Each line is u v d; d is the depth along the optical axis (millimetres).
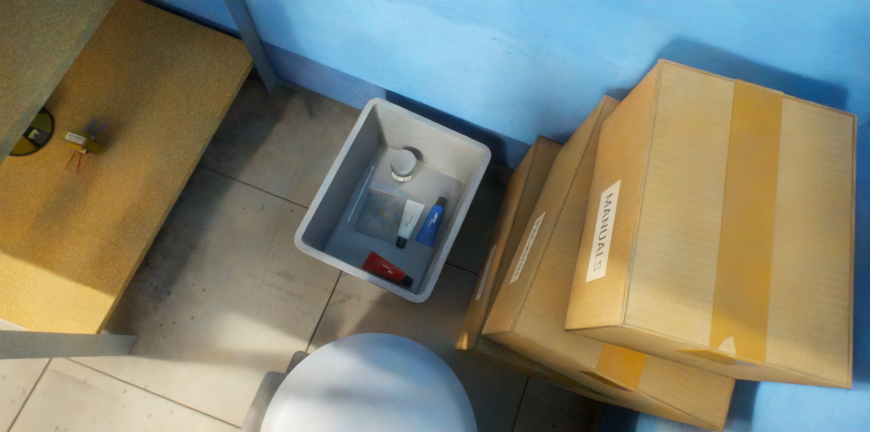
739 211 463
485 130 971
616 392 649
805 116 500
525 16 642
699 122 486
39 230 841
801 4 487
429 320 987
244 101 1077
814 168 484
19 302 808
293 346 951
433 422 585
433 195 1055
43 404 885
